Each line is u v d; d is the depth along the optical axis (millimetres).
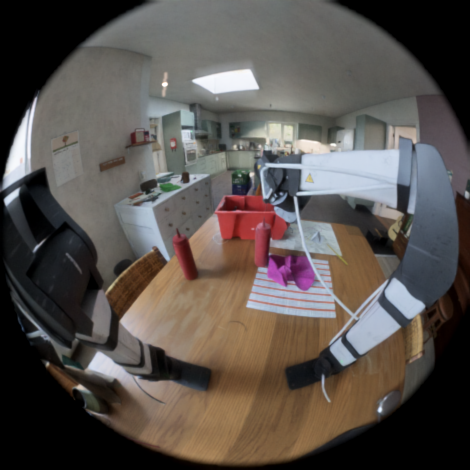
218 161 5137
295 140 5482
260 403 161
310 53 889
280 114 5005
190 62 1228
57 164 434
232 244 693
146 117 1258
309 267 538
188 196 1444
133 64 647
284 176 234
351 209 2781
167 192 1261
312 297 423
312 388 174
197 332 340
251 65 1505
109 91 621
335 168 108
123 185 1234
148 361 147
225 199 809
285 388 191
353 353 123
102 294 97
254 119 5380
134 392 127
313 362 234
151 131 2811
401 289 75
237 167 6124
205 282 504
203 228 820
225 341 320
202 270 554
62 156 461
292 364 248
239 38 761
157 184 1597
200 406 147
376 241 1758
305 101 3202
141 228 1136
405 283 66
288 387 192
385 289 104
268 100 3593
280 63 1354
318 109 3755
